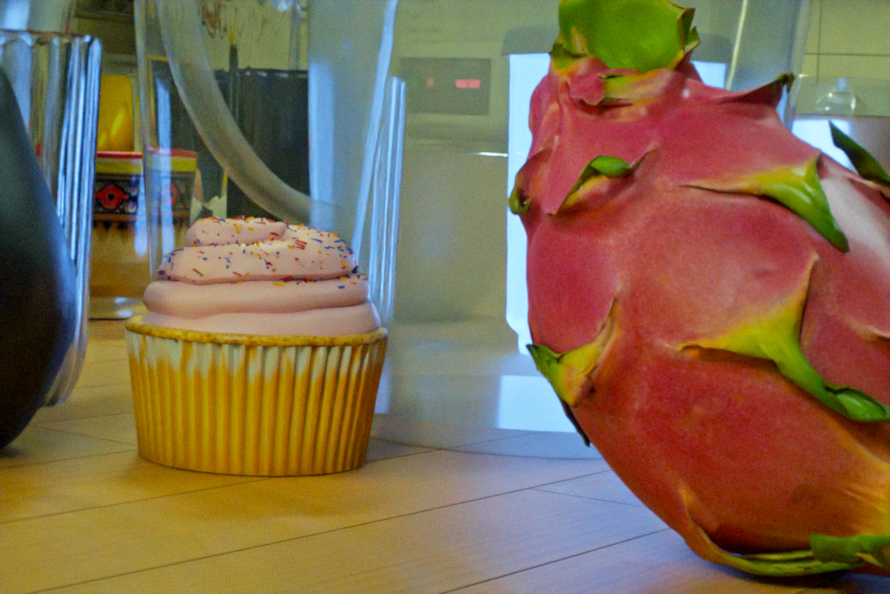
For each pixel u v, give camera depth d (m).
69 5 4.086
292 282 0.422
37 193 0.416
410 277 0.815
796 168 0.327
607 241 0.331
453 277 0.822
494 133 3.979
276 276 0.420
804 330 0.315
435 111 4.041
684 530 0.335
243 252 0.421
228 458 0.416
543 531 0.371
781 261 0.318
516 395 0.588
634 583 0.328
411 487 0.414
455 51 4.019
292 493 0.399
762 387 0.316
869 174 0.346
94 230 0.750
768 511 0.321
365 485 0.413
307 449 0.420
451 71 4.014
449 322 0.840
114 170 0.749
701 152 0.332
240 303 0.416
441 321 0.843
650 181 0.331
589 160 0.340
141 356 0.424
